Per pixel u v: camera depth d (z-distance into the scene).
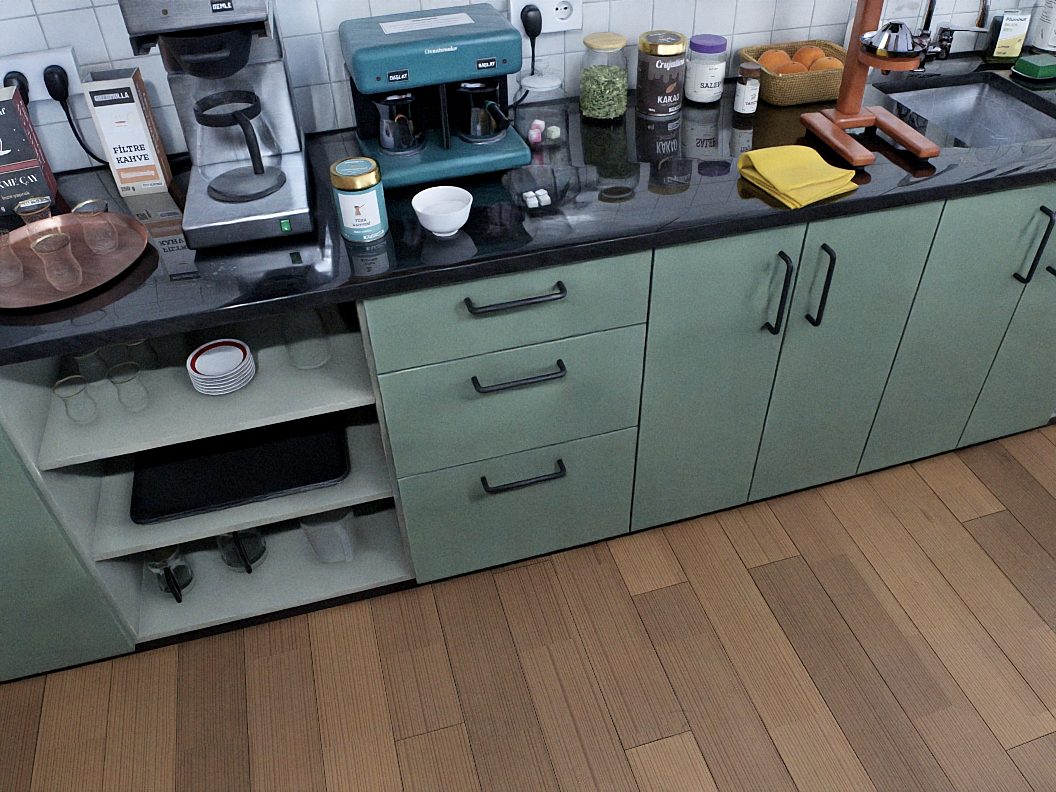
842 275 1.570
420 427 1.511
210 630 1.812
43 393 1.452
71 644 1.615
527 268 1.332
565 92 1.804
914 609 1.834
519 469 1.658
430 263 1.302
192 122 1.418
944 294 1.688
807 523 2.034
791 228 1.460
